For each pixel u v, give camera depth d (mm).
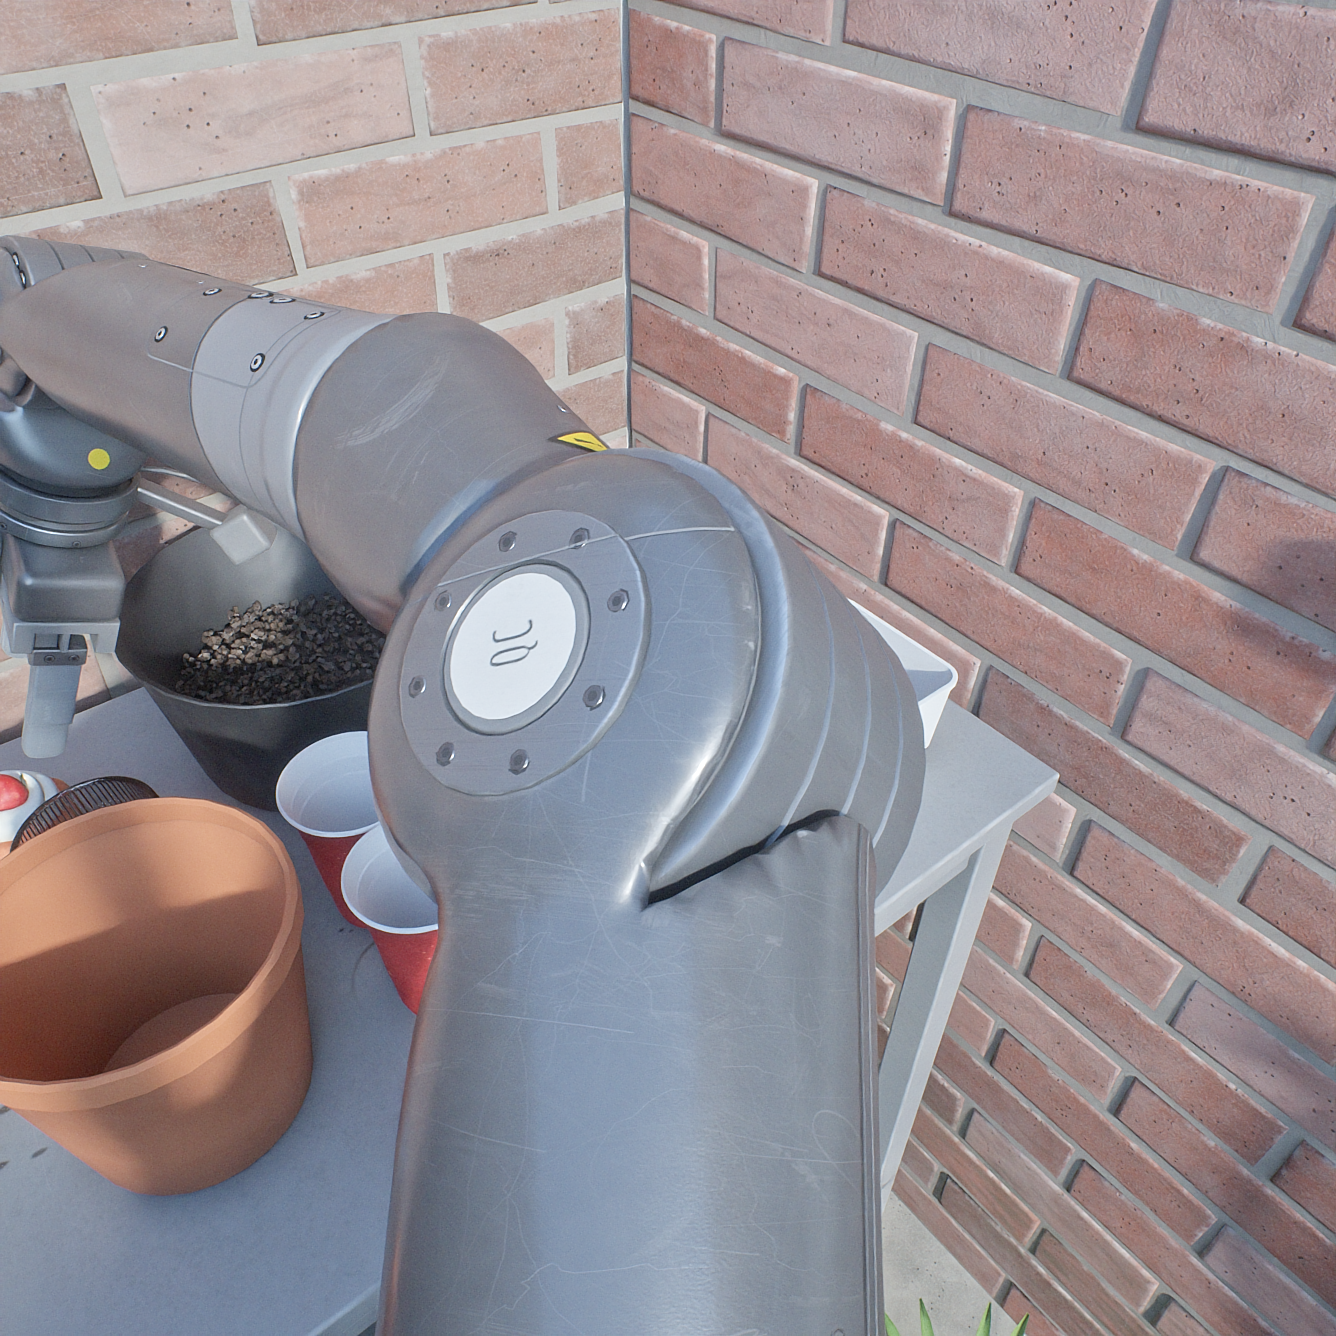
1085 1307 1107
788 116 769
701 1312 164
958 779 774
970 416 754
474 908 195
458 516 249
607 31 857
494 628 211
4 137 647
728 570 196
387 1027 622
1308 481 591
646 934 183
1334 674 625
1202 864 757
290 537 812
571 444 264
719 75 810
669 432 1044
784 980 187
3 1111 581
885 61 694
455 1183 178
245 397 323
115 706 820
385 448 270
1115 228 619
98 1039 588
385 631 283
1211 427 621
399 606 256
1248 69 532
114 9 650
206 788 759
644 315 999
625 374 1059
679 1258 166
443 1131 184
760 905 190
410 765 214
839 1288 177
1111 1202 996
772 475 949
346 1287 519
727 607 192
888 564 882
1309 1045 747
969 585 819
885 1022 1187
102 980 583
